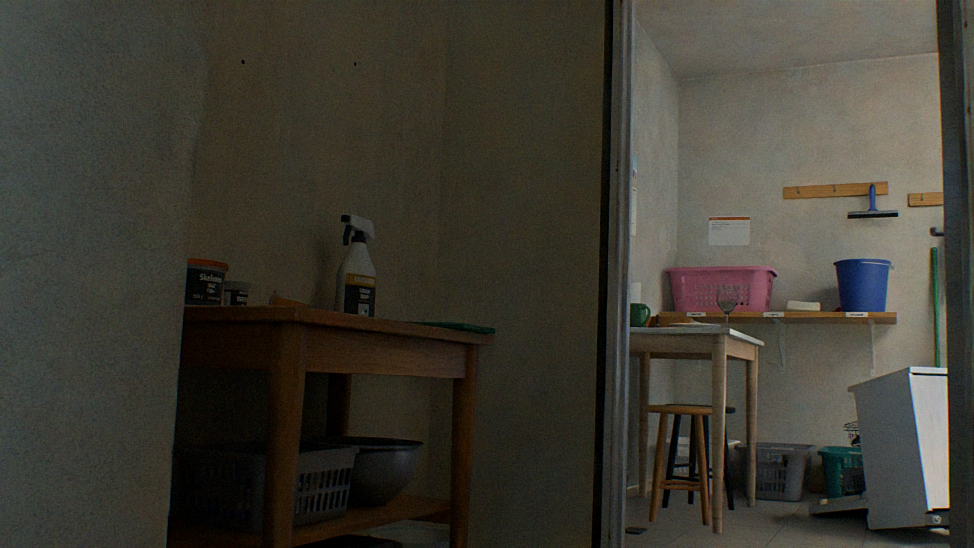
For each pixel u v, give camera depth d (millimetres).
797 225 4739
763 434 4677
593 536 2134
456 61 2463
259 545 1223
